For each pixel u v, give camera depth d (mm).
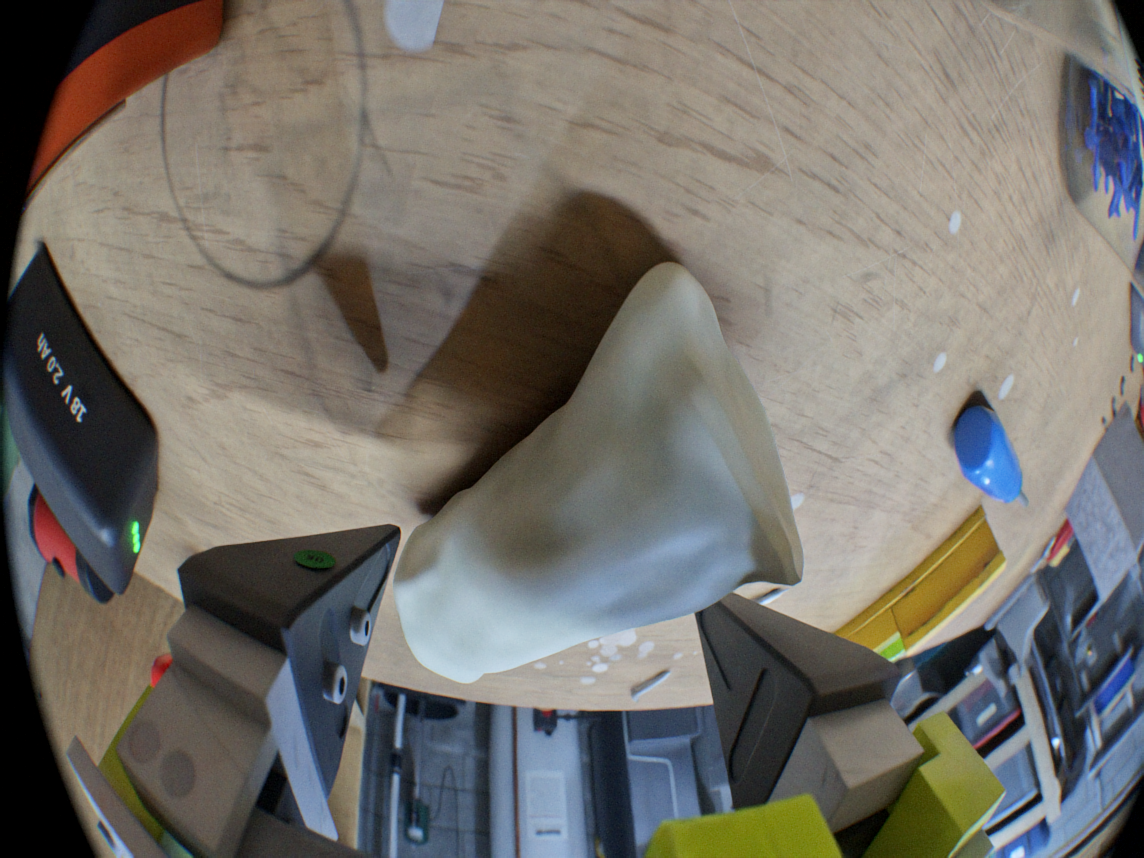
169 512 125
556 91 73
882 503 172
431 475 128
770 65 71
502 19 63
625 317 71
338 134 69
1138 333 108
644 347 69
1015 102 65
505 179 82
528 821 1565
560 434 84
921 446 152
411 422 115
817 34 66
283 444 113
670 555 73
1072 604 1075
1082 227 85
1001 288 106
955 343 120
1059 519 327
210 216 68
